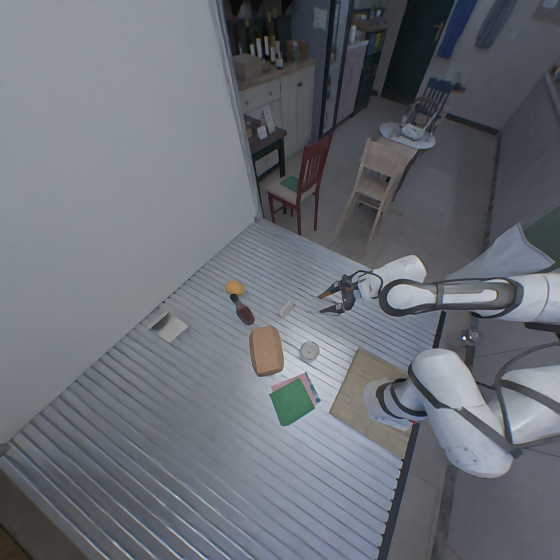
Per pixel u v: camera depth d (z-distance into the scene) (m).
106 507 0.499
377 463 0.586
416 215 2.347
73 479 0.513
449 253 2.086
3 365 0.449
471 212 2.491
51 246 0.425
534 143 2.272
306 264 0.919
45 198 0.384
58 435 0.547
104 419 0.578
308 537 0.499
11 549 0.854
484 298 0.328
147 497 0.506
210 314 0.772
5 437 0.520
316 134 2.740
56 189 0.391
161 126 0.489
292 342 0.737
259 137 1.367
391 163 1.243
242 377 0.664
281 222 2.070
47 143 0.353
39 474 0.506
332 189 2.439
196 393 0.640
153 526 0.483
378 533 0.520
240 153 0.740
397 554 0.994
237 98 0.604
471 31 3.092
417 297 0.371
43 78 0.316
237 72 1.544
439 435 0.327
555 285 0.302
